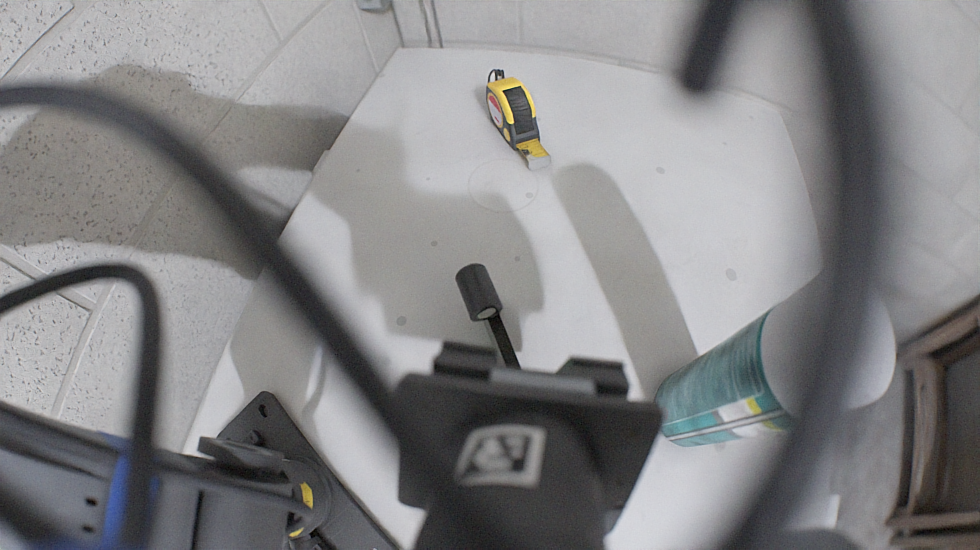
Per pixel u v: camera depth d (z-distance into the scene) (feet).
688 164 1.096
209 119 1.221
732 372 0.471
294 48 1.506
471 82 1.498
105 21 0.708
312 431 0.992
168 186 1.149
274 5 1.301
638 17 1.600
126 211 1.005
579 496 0.298
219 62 1.168
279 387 1.072
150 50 0.893
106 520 0.323
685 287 0.926
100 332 0.990
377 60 2.193
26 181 0.659
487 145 1.309
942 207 0.902
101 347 0.999
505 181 1.220
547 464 0.328
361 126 1.507
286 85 1.544
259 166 1.545
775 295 0.831
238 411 1.065
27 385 0.739
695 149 1.116
